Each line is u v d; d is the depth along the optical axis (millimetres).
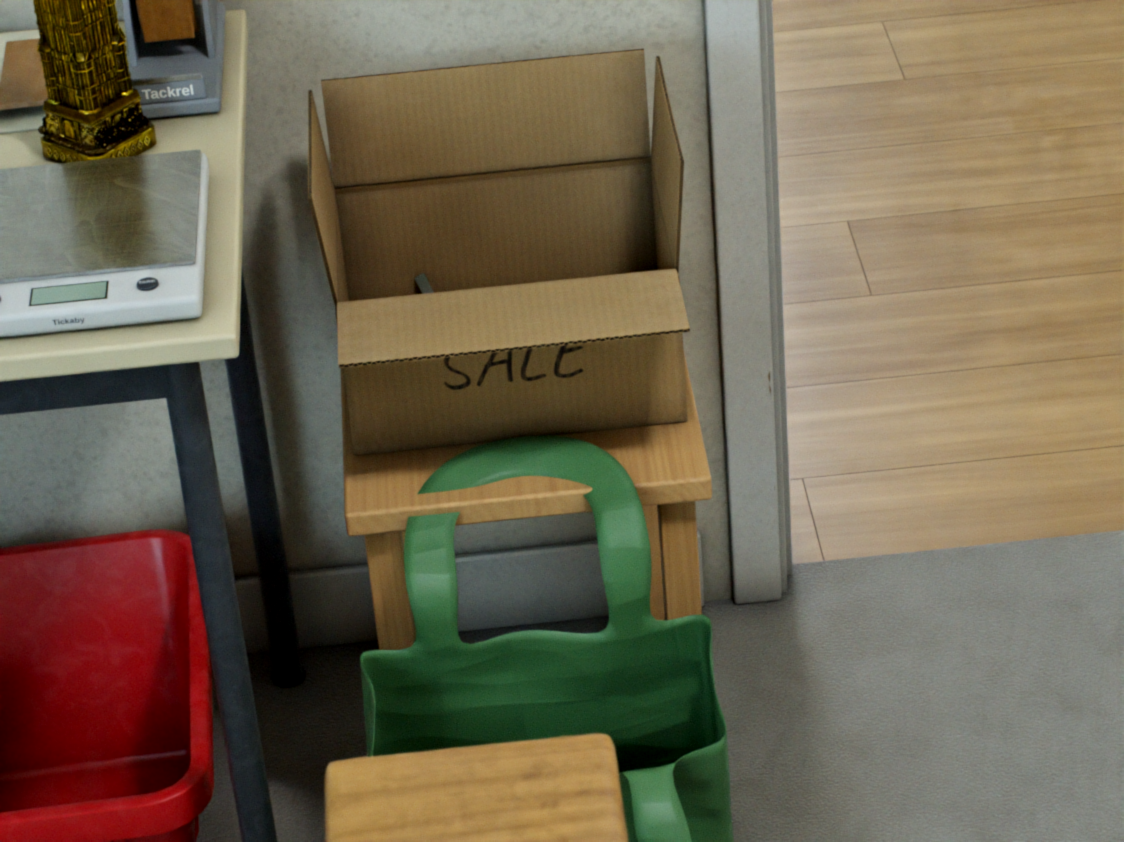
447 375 2606
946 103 4060
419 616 2543
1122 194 3814
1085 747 2903
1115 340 3522
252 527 2973
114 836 2556
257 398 2888
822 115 4056
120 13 2730
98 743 2971
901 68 4158
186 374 2279
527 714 2616
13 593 2890
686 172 2866
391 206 2755
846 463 3345
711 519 3090
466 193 2753
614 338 2475
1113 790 2847
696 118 2835
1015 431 3375
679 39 2788
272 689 3072
